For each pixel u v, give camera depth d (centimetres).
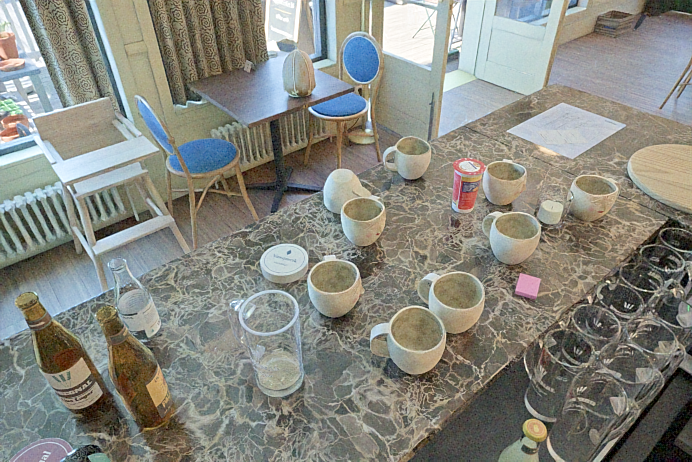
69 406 71.1
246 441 69.4
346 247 102.1
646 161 123.8
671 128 141.2
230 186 331.2
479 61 462.0
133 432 70.7
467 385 76.0
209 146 276.5
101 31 252.7
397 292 91.7
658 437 90.0
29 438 70.2
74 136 238.1
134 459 67.6
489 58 453.0
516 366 100.8
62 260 274.7
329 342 82.8
